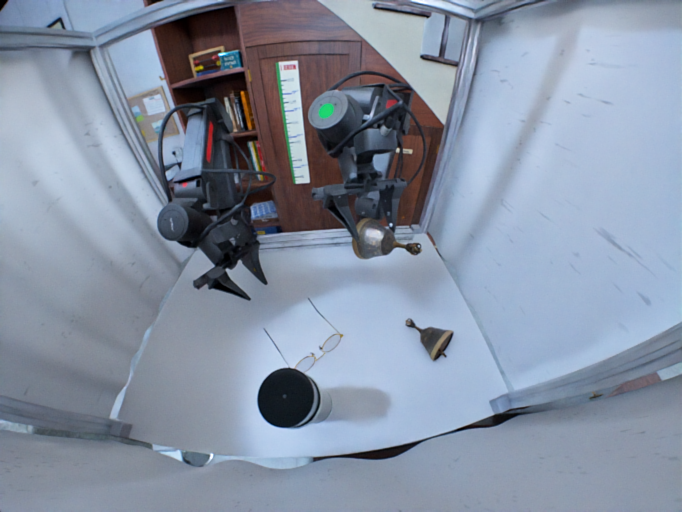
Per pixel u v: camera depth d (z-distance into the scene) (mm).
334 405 304
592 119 144
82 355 189
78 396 164
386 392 323
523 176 274
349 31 547
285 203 1136
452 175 502
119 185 298
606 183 148
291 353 370
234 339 379
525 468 85
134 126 285
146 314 360
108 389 225
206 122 293
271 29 502
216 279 296
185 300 438
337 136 244
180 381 297
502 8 169
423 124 869
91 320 221
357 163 267
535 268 277
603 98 122
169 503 72
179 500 81
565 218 214
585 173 173
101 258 259
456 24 946
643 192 107
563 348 216
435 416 289
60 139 149
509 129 287
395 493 119
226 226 267
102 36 133
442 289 500
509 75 242
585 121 154
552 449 90
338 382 335
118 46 642
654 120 79
